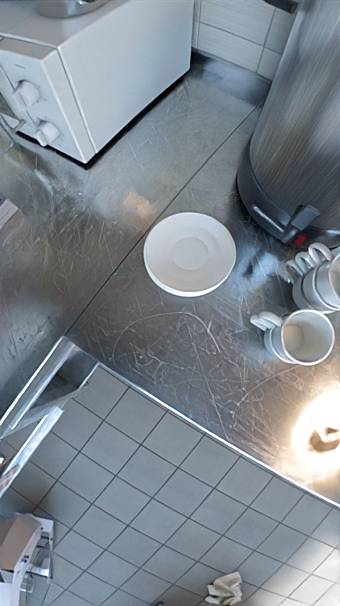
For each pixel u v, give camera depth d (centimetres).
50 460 133.2
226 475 131.9
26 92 35.8
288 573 122.7
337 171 30.9
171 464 133.0
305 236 47.6
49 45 30.1
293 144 32.7
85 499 130.6
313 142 29.8
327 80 22.2
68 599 120.8
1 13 31.8
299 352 45.3
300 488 130.1
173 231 50.3
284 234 41.7
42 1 27.9
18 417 57.8
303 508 128.5
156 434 135.0
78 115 43.2
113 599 121.2
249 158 46.5
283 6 21.1
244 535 127.0
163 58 48.3
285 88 28.6
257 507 129.1
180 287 48.5
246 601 120.2
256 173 44.8
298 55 23.7
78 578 123.3
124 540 127.1
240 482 131.2
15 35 30.6
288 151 34.4
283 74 28.1
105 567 124.5
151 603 121.0
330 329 40.8
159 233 49.9
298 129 30.2
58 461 133.2
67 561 124.9
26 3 32.1
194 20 49.1
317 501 128.8
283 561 124.0
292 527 127.0
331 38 18.6
